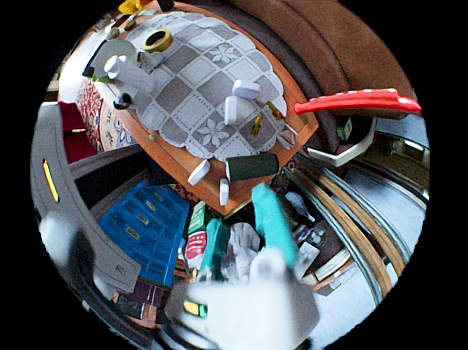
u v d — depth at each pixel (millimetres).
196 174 256
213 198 372
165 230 564
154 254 337
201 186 348
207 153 306
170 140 279
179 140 282
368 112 148
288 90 256
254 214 1120
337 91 238
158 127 256
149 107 223
